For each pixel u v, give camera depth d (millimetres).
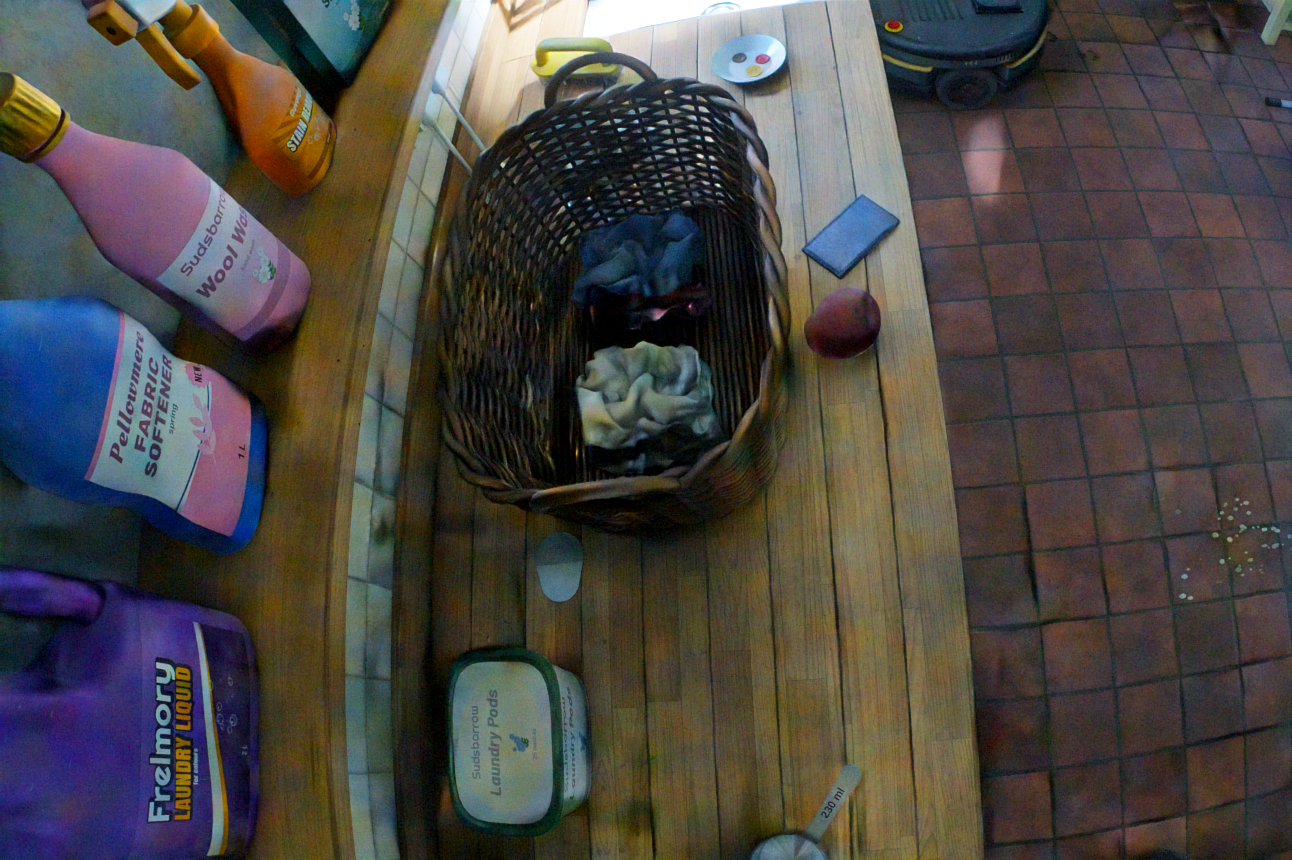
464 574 879
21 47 342
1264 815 1437
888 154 950
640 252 839
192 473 356
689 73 1039
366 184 486
